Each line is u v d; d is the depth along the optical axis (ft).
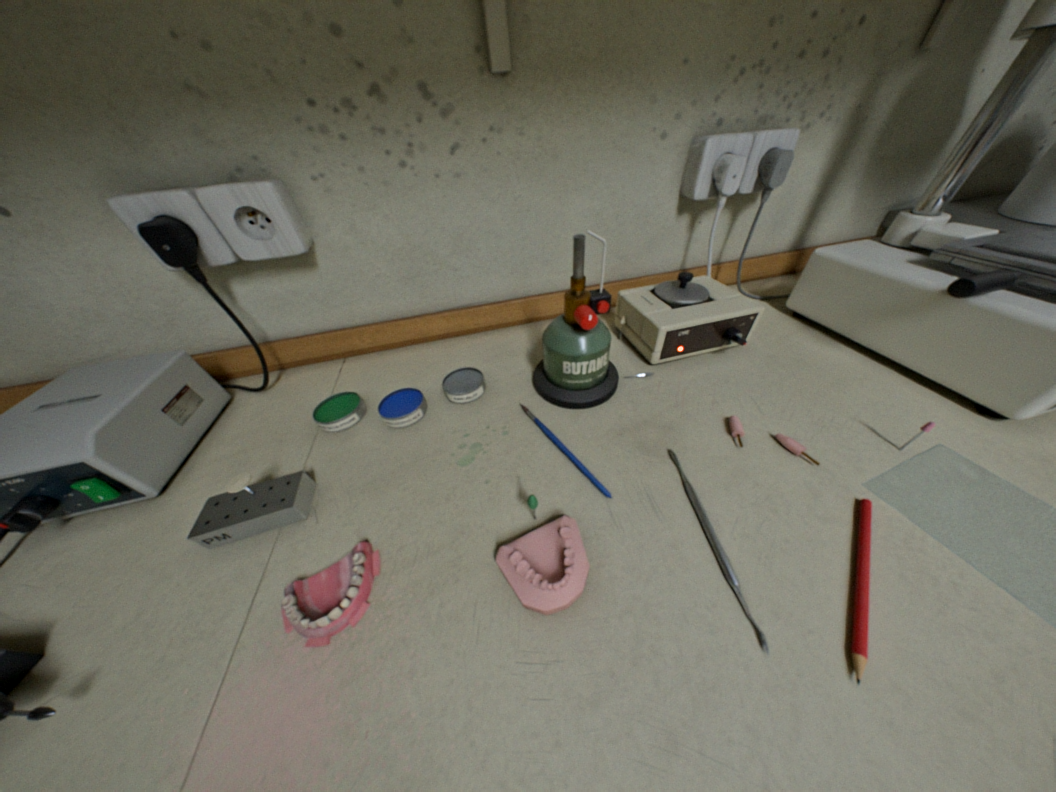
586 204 1.585
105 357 1.466
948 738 0.587
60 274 1.237
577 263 1.072
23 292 1.243
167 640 0.783
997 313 1.059
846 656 0.682
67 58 0.932
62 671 0.749
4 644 0.799
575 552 0.815
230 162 1.160
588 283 1.882
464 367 1.483
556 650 0.721
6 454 0.909
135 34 0.935
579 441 1.182
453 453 1.176
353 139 1.207
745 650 0.700
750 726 0.614
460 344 1.764
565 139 1.385
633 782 0.572
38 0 0.862
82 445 0.935
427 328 1.745
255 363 1.620
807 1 1.295
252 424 1.368
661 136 1.476
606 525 0.933
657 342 1.384
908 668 0.662
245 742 0.641
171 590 0.872
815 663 0.677
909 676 0.653
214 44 0.983
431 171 1.334
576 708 0.648
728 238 1.934
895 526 0.879
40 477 0.929
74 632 0.809
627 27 1.204
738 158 1.426
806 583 0.789
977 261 1.158
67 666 0.756
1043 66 1.073
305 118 1.138
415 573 0.865
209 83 1.030
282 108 1.107
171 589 0.874
